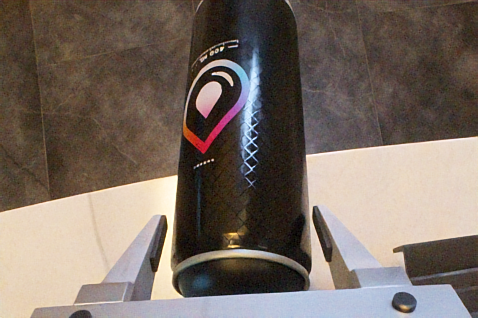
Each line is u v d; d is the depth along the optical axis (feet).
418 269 0.962
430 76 4.084
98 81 4.087
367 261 0.393
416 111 4.095
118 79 4.086
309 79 4.087
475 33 4.070
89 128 4.101
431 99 4.091
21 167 4.112
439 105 4.093
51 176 4.115
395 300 0.290
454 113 4.095
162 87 4.090
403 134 4.102
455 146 1.187
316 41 4.075
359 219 1.194
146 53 4.079
